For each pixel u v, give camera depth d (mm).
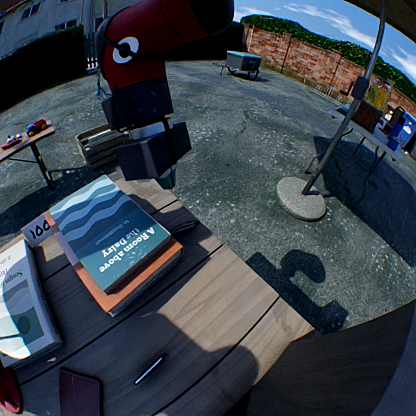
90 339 250
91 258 250
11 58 1827
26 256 275
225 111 2602
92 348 241
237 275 360
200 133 2096
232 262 375
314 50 4676
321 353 176
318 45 4757
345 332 169
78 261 262
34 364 189
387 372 69
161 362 250
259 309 323
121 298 242
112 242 271
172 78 3501
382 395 53
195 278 346
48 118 2115
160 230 296
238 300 330
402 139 3660
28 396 135
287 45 5165
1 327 180
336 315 1028
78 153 1659
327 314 1031
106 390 204
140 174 261
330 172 2025
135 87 213
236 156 1899
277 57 5713
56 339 214
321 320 1006
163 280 335
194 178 1614
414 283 1212
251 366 261
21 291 235
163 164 261
